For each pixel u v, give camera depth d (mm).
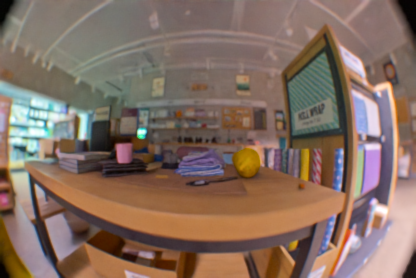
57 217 782
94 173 296
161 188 244
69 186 159
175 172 403
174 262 580
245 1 1888
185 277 487
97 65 3529
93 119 4807
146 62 4119
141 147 868
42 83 1918
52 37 1265
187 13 2263
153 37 2958
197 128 4438
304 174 436
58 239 522
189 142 2369
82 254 397
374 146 513
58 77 2679
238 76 4675
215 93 4698
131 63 3989
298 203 156
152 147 4056
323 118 519
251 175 338
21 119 1078
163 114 4507
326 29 354
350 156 336
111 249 526
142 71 3097
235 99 4665
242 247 171
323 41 415
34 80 1490
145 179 290
